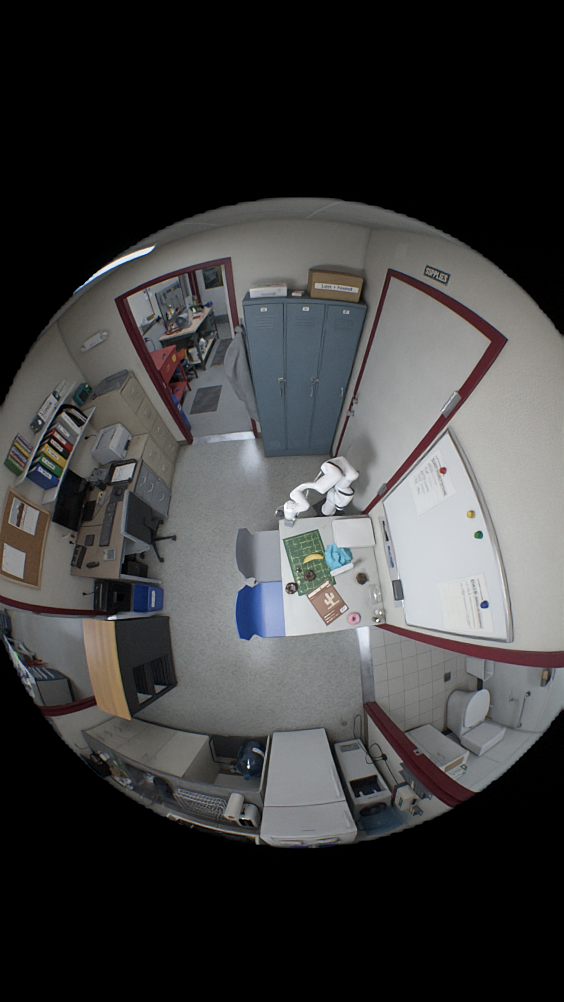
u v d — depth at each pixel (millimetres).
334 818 421
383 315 916
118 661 1022
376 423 1323
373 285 879
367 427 1480
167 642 1732
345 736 1572
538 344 182
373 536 1500
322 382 1675
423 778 531
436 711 1634
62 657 1484
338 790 685
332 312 1075
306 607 1373
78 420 1192
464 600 636
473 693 1388
